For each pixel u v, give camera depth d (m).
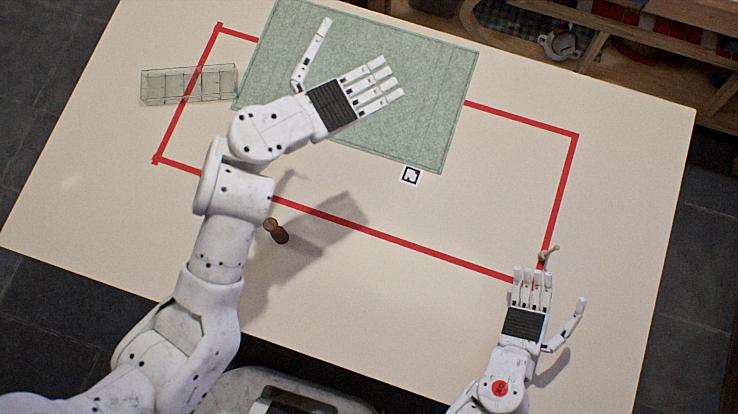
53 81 2.113
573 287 1.205
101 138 1.281
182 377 0.782
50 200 1.244
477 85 1.320
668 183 1.264
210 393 1.482
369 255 1.219
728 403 1.841
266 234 1.229
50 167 1.263
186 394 0.799
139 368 0.798
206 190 0.755
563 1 1.969
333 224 1.235
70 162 1.266
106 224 1.232
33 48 2.145
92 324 1.894
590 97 1.315
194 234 1.228
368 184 1.259
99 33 2.164
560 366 1.165
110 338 1.883
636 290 1.204
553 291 1.203
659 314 1.915
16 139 2.054
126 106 1.301
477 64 1.334
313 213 1.241
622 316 1.191
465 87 1.316
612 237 1.233
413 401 1.840
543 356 1.169
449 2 1.844
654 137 1.291
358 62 1.330
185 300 0.809
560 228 1.237
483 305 1.194
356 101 0.914
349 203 1.247
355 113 0.898
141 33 1.348
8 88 2.104
